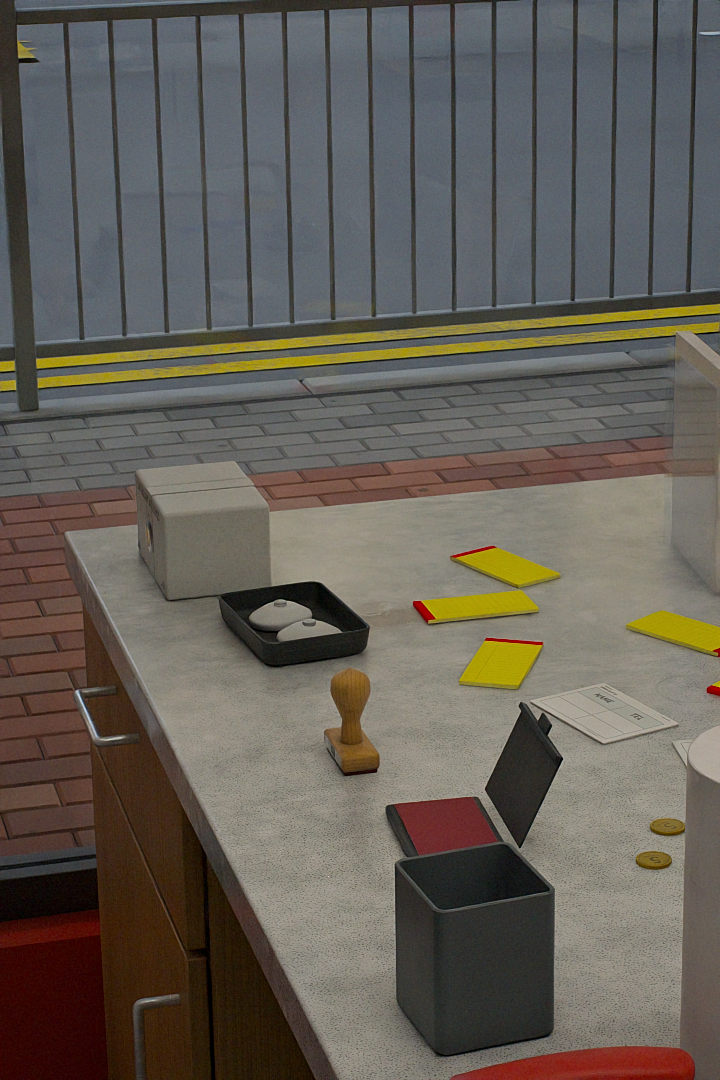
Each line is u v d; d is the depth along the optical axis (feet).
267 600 7.675
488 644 7.381
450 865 5.368
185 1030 7.210
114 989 8.608
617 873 5.991
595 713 6.892
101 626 7.818
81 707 7.723
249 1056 7.133
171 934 7.286
